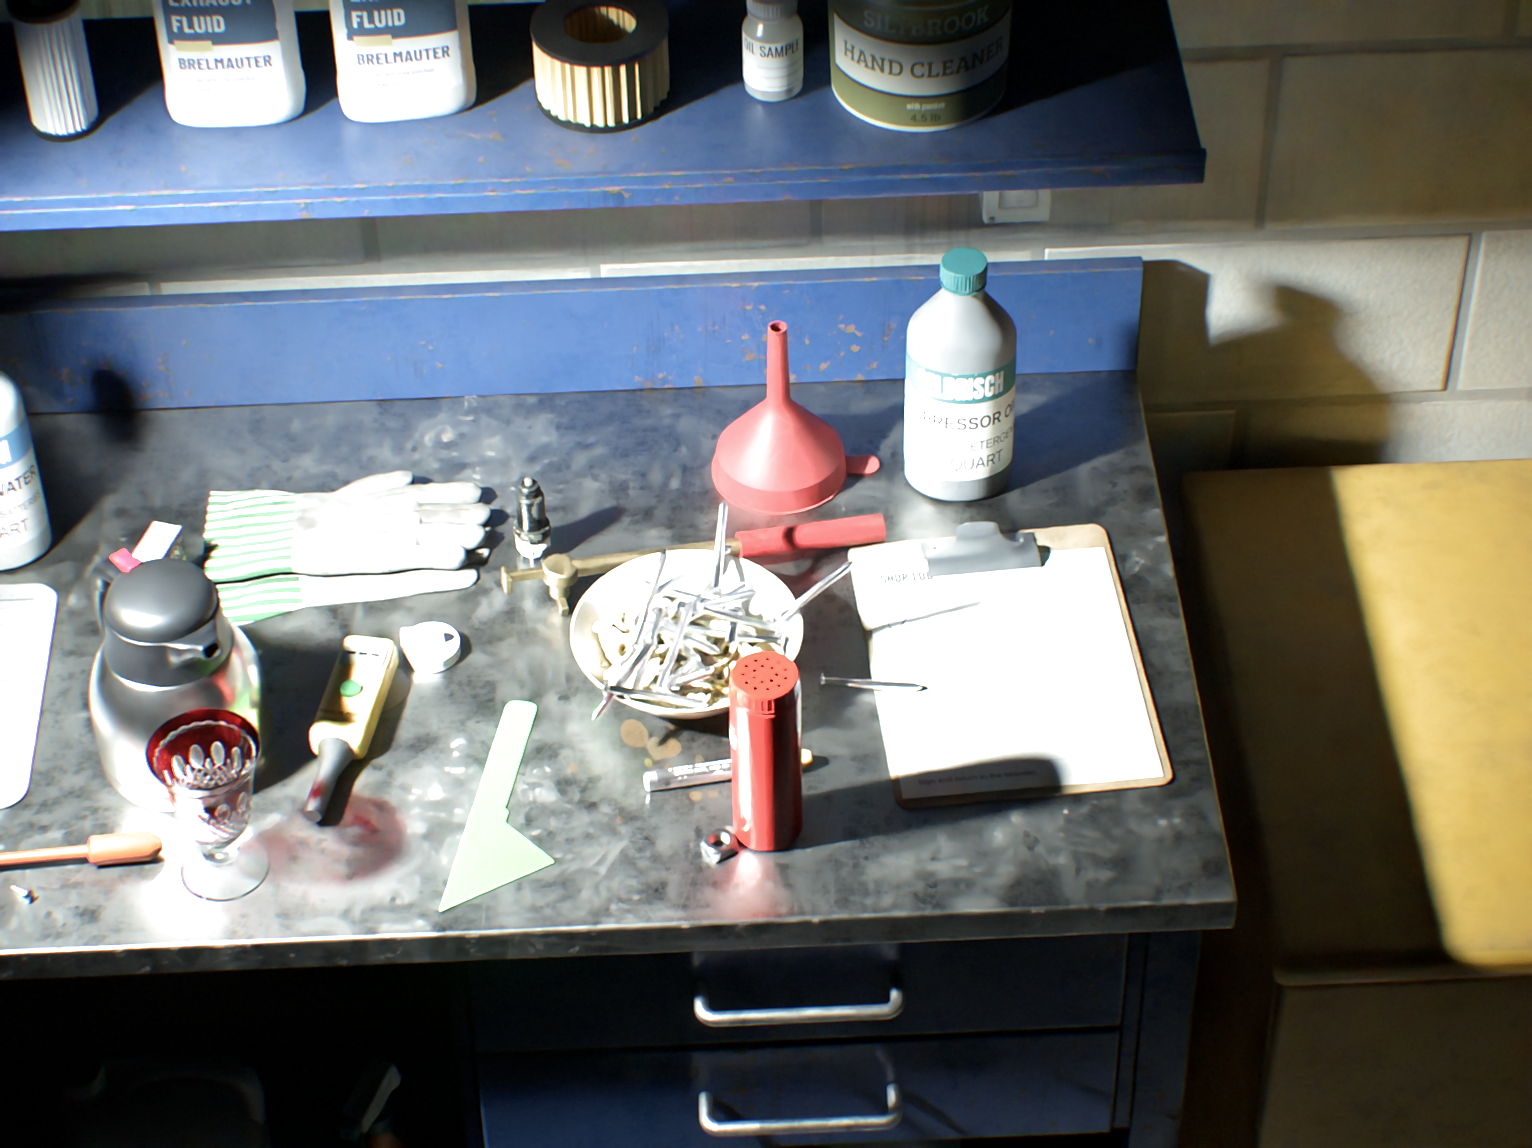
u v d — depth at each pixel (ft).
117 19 9.524
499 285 10.213
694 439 10.288
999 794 9.194
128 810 9.218
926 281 10.218
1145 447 10.227
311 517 9.938
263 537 9.892
